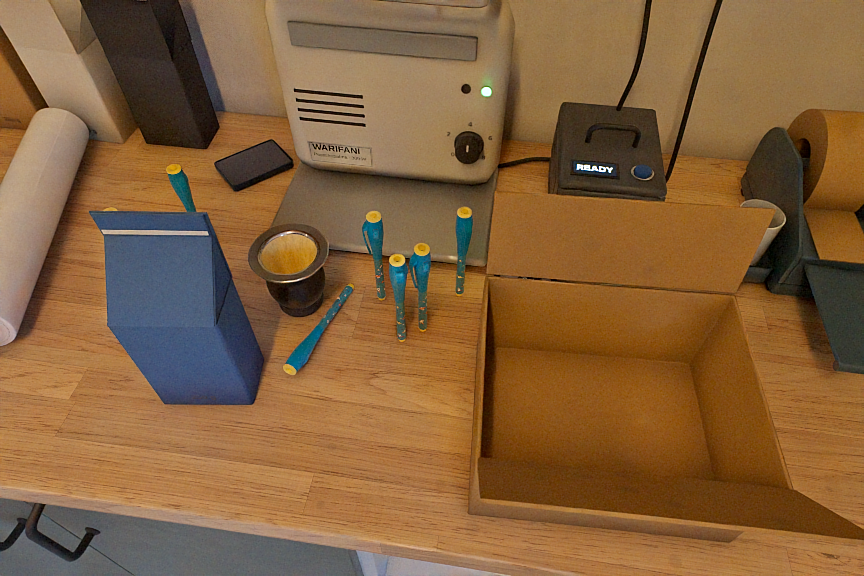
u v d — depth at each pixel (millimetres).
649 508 392
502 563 559
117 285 539
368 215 642
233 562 828
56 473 610
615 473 469
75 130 883
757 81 836
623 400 660
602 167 736
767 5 760
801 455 628
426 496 596
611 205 541
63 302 748
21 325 726
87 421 646
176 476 608
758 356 704
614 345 678
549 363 690
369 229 648
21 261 718
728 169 919
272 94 970
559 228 563
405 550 574
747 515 396
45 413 652
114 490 599
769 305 752
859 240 715
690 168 921
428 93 733
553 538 572
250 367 643
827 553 567
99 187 883
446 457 622
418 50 685
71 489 600
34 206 767
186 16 889
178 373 606
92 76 862
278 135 967
